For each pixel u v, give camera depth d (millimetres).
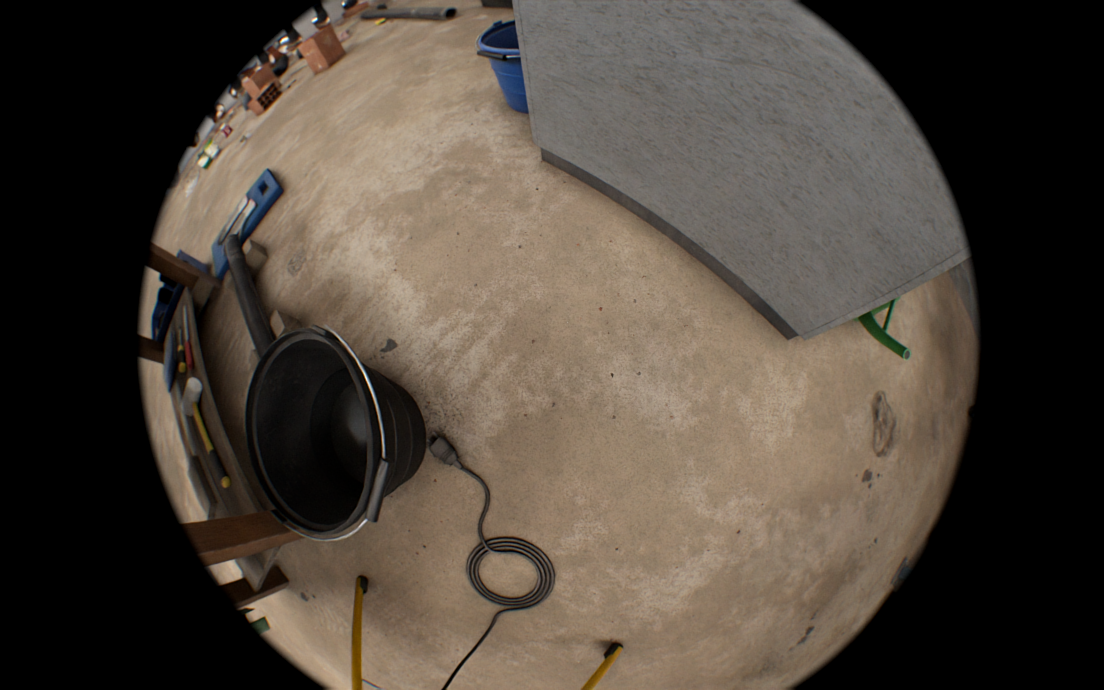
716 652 418
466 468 554
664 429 556
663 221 603
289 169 793
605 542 513
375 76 906
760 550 483
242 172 864
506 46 625
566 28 297
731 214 440
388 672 413
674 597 474
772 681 348
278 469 365
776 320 565
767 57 178
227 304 675
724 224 470
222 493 393
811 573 447
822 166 243
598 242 640
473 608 483
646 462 545
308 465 440
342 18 1607
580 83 397
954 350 527
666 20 211
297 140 843
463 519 531
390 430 402
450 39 944
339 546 512
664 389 572
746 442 541
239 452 562
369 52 1022
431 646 450
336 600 472
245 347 633
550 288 622
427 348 606
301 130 862
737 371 572
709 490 525
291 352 396
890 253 234
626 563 501
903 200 171
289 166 798
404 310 626
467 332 609
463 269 639
